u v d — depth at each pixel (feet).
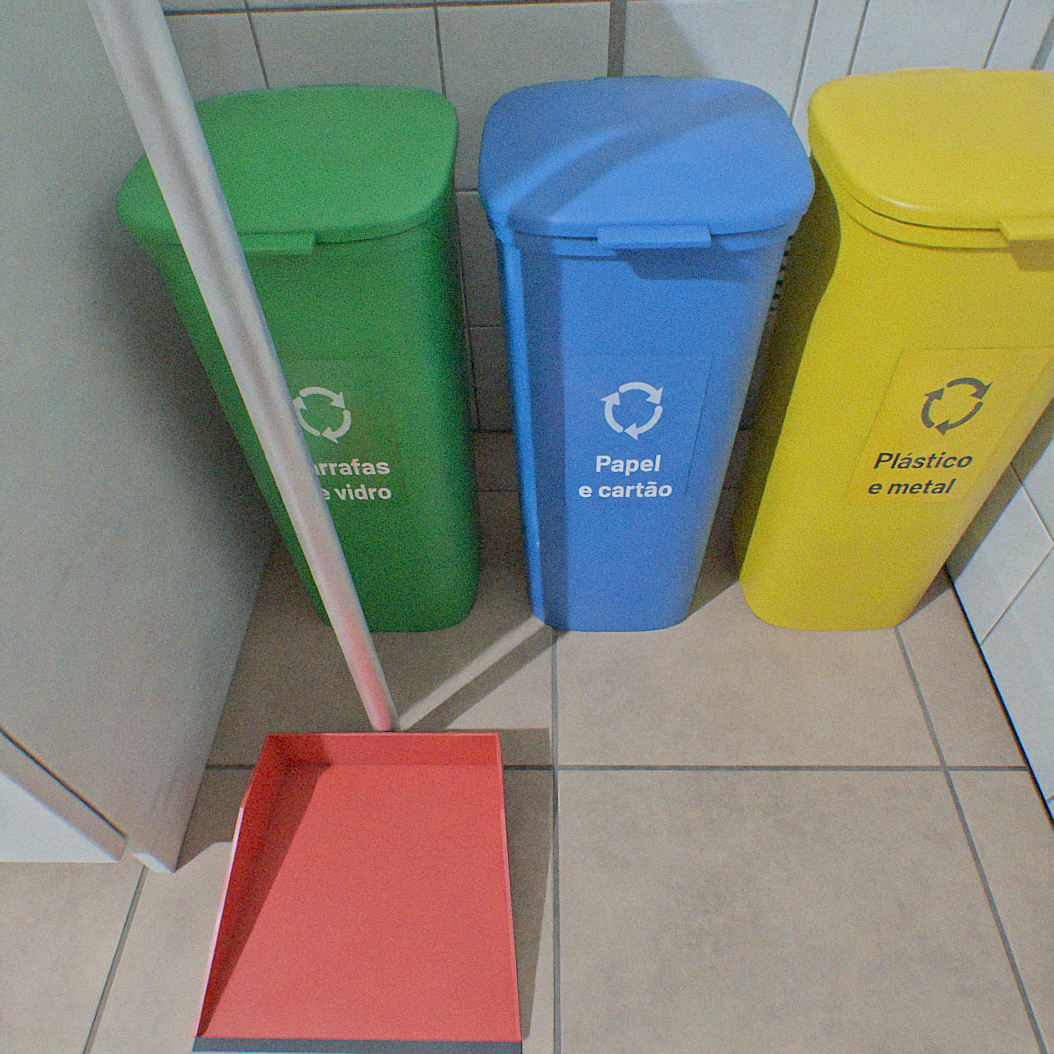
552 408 1.783
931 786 2.139
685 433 1.823
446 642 2.492
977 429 1.797
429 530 2.138
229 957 1.911
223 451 2.377
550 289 1.543
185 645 2.122
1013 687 2.238
